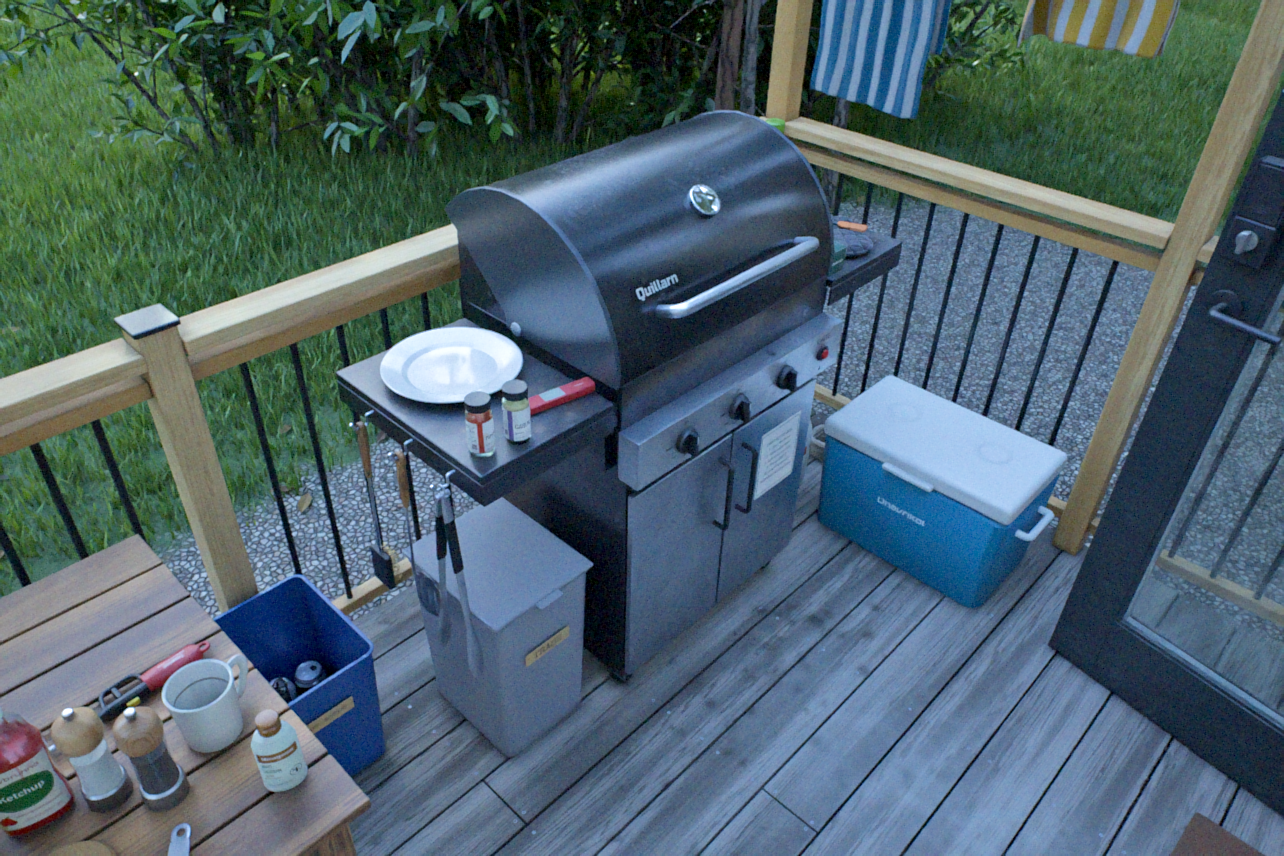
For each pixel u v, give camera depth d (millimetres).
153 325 1599
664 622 2137
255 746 1137
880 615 2423
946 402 2581
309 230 4274
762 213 1863
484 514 2031
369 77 4869
